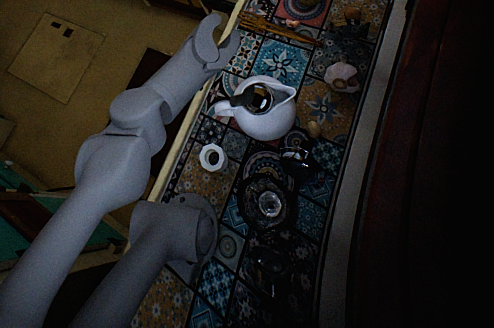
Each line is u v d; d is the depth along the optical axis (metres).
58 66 1.988
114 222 1.453
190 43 0.574
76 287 0.964
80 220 0.335
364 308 0.283
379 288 0.284
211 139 0.704
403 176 0.305
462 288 0.276
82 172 0.402
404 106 0.327
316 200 0.602
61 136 1.774
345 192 0.595
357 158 0.611
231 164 0.671
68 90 1.890
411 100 0.328
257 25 0.749
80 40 2.025
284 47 0.744
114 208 0.378
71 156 1.706
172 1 1.892
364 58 0.683
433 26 0.351
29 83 1.999
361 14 0.724
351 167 0.608
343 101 0.659
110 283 0.401
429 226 0.289
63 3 2.210
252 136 0.656
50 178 1.687
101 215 0.360
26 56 2.102
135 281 0.418
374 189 0.307
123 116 0.450
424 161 0.304
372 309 0.282
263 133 0.628
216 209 0.644
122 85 1.797
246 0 0.820
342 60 0.683
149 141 0.463
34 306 0.282
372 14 0.717
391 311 0.280
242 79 0.741
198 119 0.732
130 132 0.444
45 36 2.128
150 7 1.973
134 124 0.448
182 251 0.514
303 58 0.721
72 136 1.754
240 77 0.746
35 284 0.287
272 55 0.744
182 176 0.690
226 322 0.577
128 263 0.433
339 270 0.559
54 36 2.104
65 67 1.969
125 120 0.447
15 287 0.283
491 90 0.315
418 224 0.290
